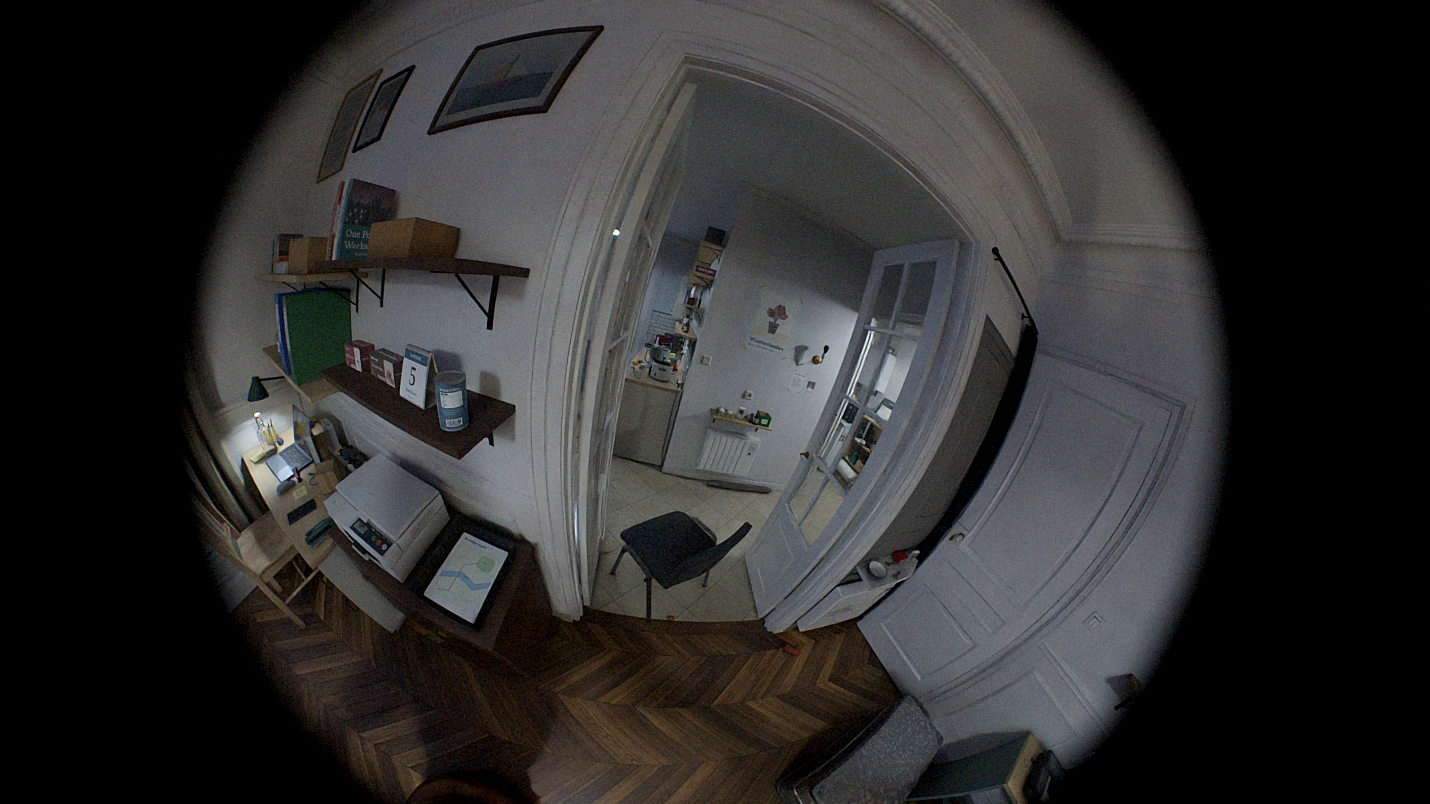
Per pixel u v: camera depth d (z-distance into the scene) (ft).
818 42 0.729
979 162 1.126
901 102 0.988
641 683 2.453
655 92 1.015
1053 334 1.666
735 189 6.305
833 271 7.003
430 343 1.473
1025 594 1.129
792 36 0.718
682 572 2.962
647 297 15.942
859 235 6.261
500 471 2.005
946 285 2.184
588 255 1.484
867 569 3.065
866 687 2.404
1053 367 1.615
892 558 3.331
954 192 1.361
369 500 0.974
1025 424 2.115
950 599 2.431
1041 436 1.776
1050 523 1.233
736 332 7.441
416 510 1.344
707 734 1.706
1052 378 1.634
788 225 6.405
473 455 1.913
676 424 8.259
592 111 1.031
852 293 7.300
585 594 3.430
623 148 1.207
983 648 1.249
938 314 2.342
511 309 1.540
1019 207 1.223
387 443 1.697
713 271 7.047
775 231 6.456
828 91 1.016
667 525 4.741
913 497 2.830
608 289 1.928
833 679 2.749
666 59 0.855
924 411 2.531
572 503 2.381
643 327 16.487
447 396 1.094
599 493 3.970
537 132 1.017
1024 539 1.596
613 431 4.386
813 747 1.347
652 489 7.802
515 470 2.016
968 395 2.327
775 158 4.109
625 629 3.426
